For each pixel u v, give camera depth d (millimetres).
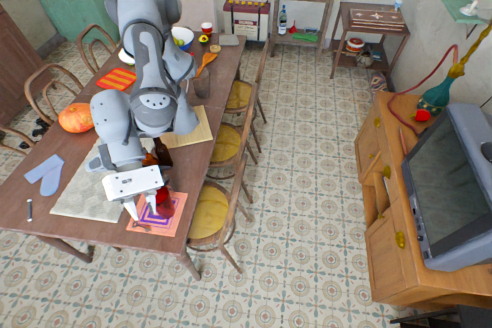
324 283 1647
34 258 1710
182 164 1238
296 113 2568
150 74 564
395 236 1282
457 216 924
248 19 2895
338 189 2060
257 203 1978
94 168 589
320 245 1793
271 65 3043
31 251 1737
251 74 2933
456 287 1063
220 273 1675
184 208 1102
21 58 2310
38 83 2492
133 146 597
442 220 998
